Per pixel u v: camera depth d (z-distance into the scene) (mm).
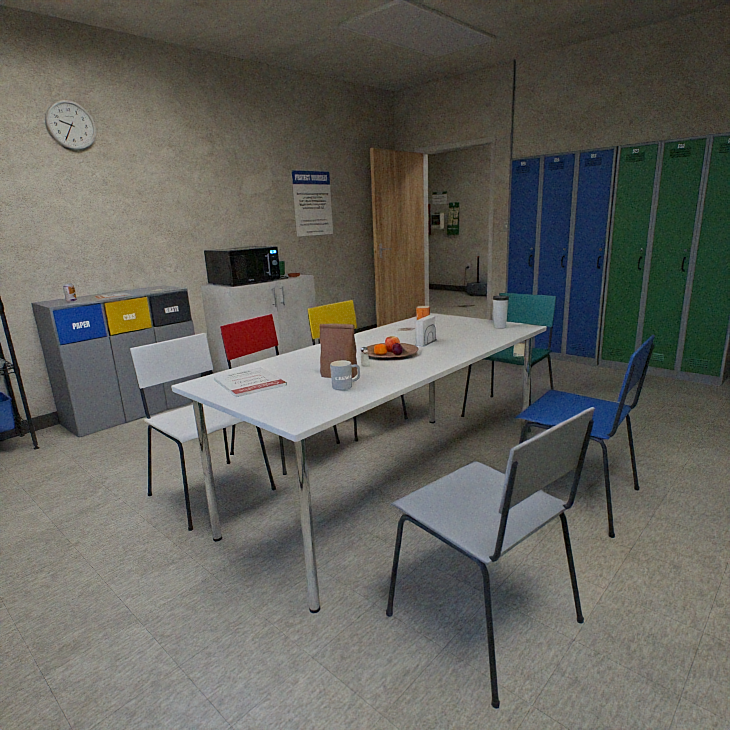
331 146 5182
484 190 8178
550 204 4382
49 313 3234
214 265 4217
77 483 2842
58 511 2570
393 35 3871
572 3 3486
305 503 1700
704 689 1482
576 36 4171
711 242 3670
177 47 3908
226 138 4324
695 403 3545
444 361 2226
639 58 4077
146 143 3853
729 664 1558
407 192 5541
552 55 4506
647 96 4101
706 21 3749
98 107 3579
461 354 2321
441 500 1681
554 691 1494
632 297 4114
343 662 1622
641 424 3251
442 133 5420
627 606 1795
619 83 4211
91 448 3283
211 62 4122
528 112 4762
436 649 1654
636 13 3735
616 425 2082
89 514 2529
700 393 3723
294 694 1522
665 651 1611
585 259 4292
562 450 1444
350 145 5370
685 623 1714
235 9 3314
